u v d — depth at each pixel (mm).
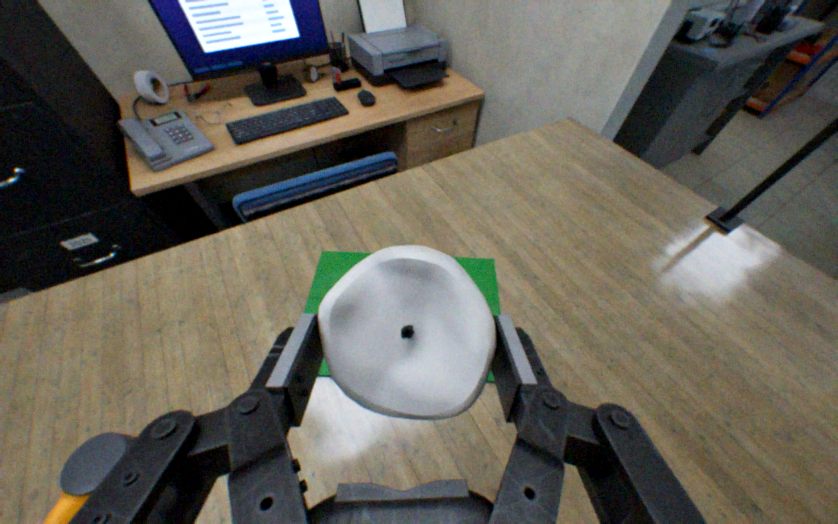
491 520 61
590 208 714
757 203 2185
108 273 545
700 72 1374
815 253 1915
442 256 123
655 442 427
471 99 1384
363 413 430
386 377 120
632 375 482
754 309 568
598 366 488
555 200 725
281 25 1134
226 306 518
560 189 751
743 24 1506
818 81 3251
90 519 61
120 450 325
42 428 400
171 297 523
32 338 469
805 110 3136
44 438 394
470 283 122
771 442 434
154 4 936
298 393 101
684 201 747
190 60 1061
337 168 766
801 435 442
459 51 1468
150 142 934
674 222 700
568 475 398
